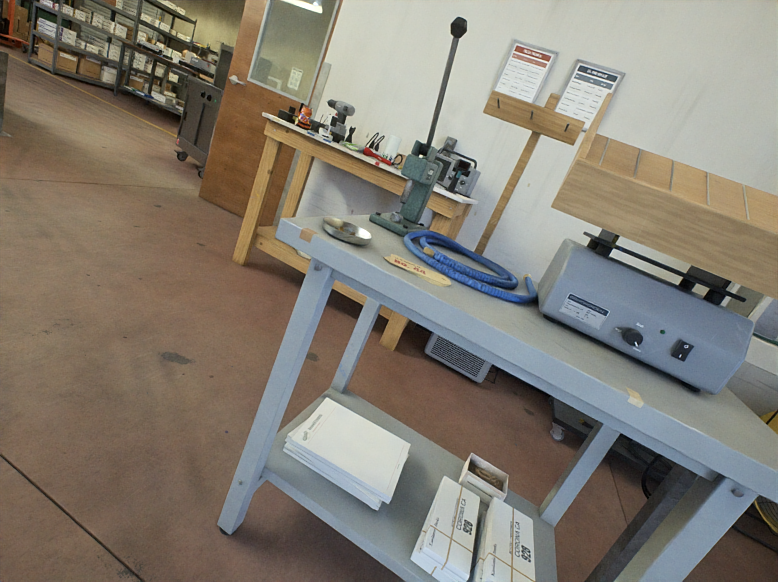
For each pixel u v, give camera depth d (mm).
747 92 1899
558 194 708
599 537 1485
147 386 1315
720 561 1634
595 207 689
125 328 1535
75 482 963
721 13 1887
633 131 2078
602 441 1067
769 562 1760
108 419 1150
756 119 1903
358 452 1034
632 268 790
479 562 880
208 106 3999
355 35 2510
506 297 796
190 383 1401
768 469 521
